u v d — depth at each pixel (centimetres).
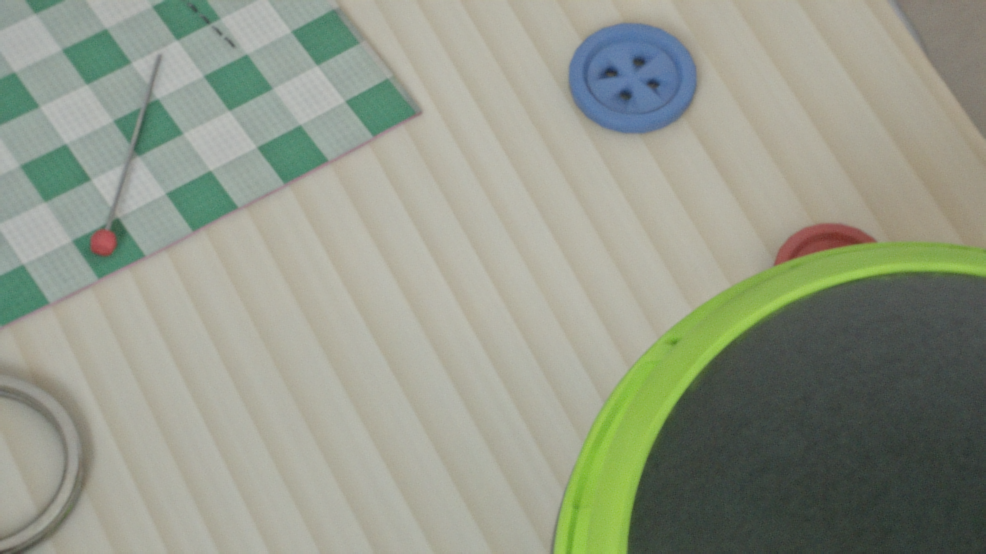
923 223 43.6
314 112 44.4
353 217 43.5
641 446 33.4
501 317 42.7
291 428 41.7
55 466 41.3
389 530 40.8
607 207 43.7
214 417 41.7
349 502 41.1
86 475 41.2
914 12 108.4
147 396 41.9
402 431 41.7
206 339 42.4
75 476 40.8
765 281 34.6
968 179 44.0
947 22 110.2
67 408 41.8
